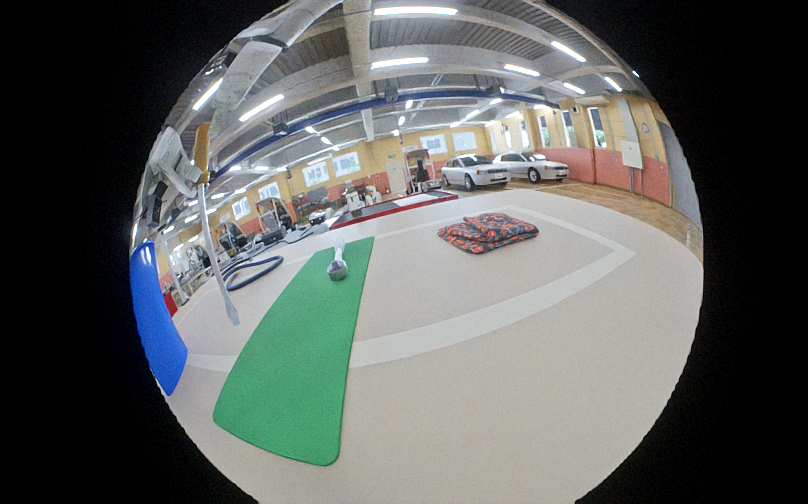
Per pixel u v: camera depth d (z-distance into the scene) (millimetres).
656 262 168
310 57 2573
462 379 152
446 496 60
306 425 118
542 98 6236
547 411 100
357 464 90
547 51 2635
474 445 96
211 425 72
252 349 215
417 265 373
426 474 80
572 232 357
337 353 202
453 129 12421
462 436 105
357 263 434
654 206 2528
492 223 448
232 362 191
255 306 348
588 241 306
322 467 82
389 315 256
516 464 70
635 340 103
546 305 203
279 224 5596
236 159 4423
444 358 178
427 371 168
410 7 1059
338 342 218
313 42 2004
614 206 2991
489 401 126
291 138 7451
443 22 2158
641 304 132
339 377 170
